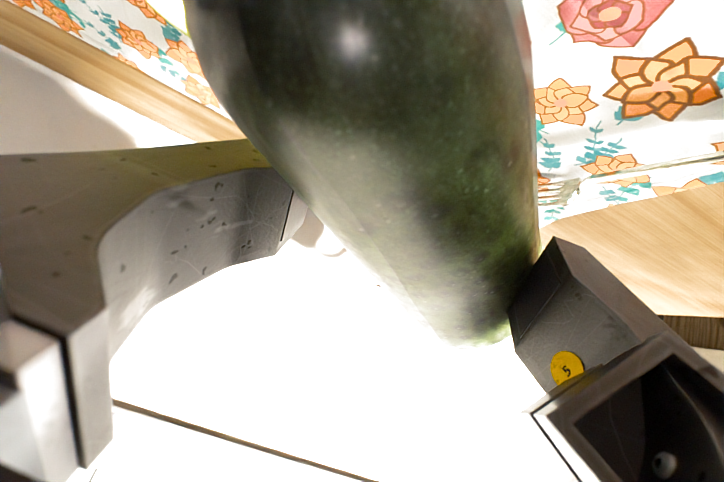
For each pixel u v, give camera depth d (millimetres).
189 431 339
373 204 63
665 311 329
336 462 391
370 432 407
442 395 442
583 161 190
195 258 76
